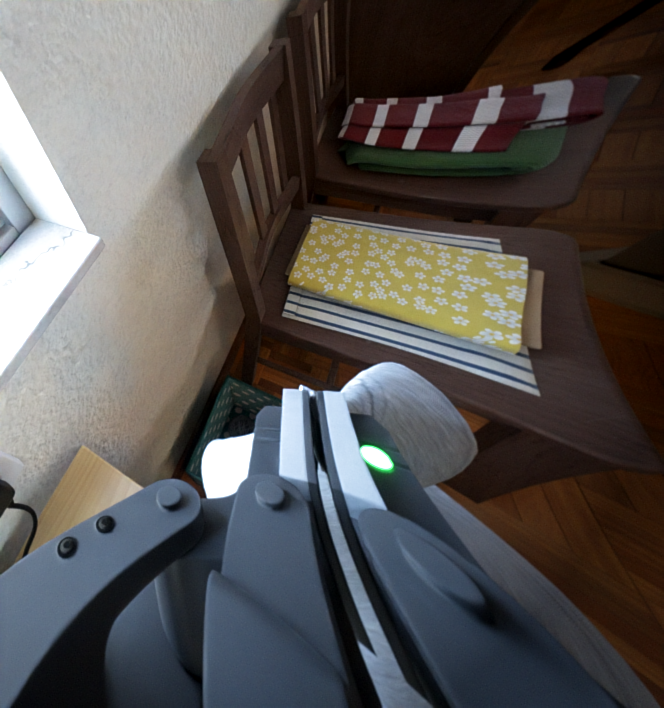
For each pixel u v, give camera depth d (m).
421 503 0.072
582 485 0.912
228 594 0.051
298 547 0.059
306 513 0.064
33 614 0.057
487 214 0.886
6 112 0.362
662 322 1.061
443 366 0.670
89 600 0.057
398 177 0.967
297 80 0.891
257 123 0.724
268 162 0.798
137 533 0.065
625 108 1.453
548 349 0.669
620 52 1.615
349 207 1.484
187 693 0.065
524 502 0.898
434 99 0.996
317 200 1.562
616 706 0.055
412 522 0.064
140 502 0.071
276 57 0.709
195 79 0.602
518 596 0.163
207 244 0.820
